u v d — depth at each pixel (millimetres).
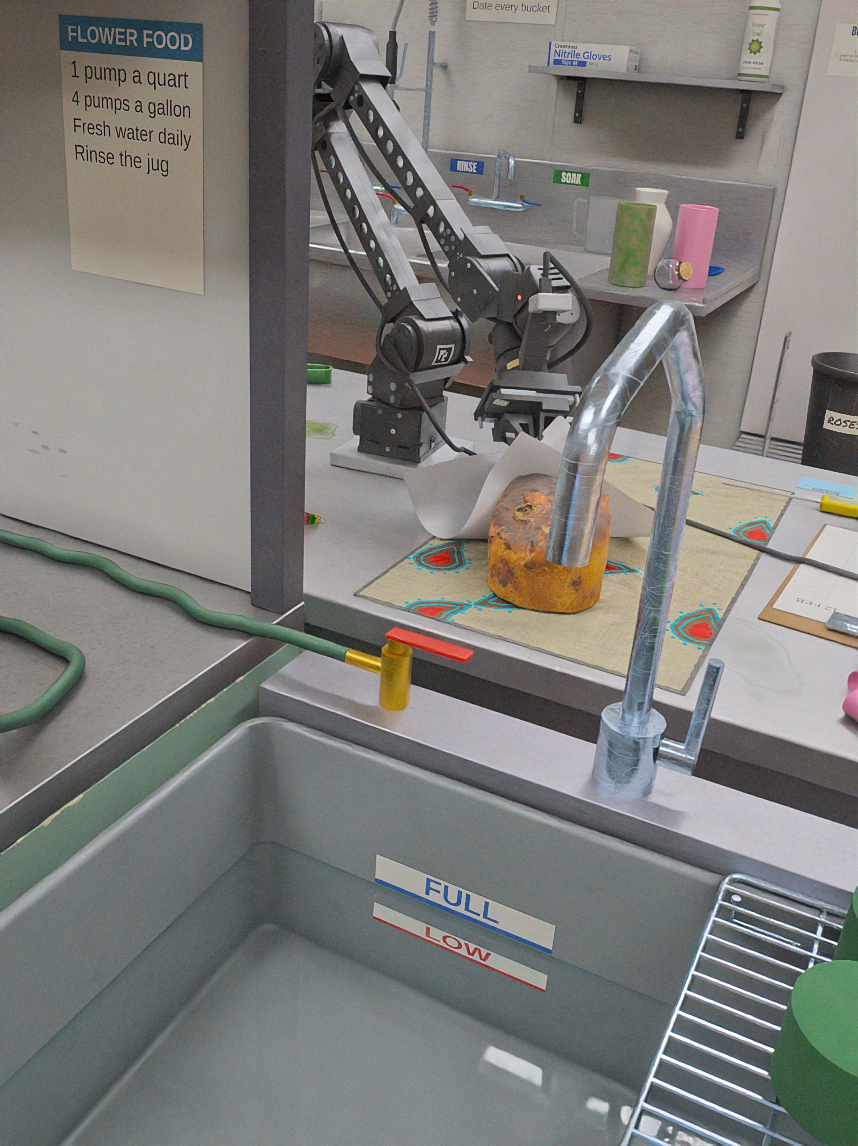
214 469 962
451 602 1052
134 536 1041
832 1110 534
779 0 2850
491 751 827
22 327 1009
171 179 870
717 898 713
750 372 3250
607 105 3158
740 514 1324
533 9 3151
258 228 828
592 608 1061
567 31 3132
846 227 2964
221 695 901
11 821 703
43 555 1044
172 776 864
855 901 633
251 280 849
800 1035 544
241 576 994
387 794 849
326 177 3640
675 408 670
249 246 838
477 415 1178
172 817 799
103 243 926
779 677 962
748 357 3236
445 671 1061
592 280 2763
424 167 1263
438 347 1305
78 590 982
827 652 1011
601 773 788
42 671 851
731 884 735
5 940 660
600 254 3195
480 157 3367
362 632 1040
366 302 3059
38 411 1040
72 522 1075
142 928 799
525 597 1036
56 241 951
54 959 711
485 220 3435
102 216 916
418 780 828
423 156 1274
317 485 1320
